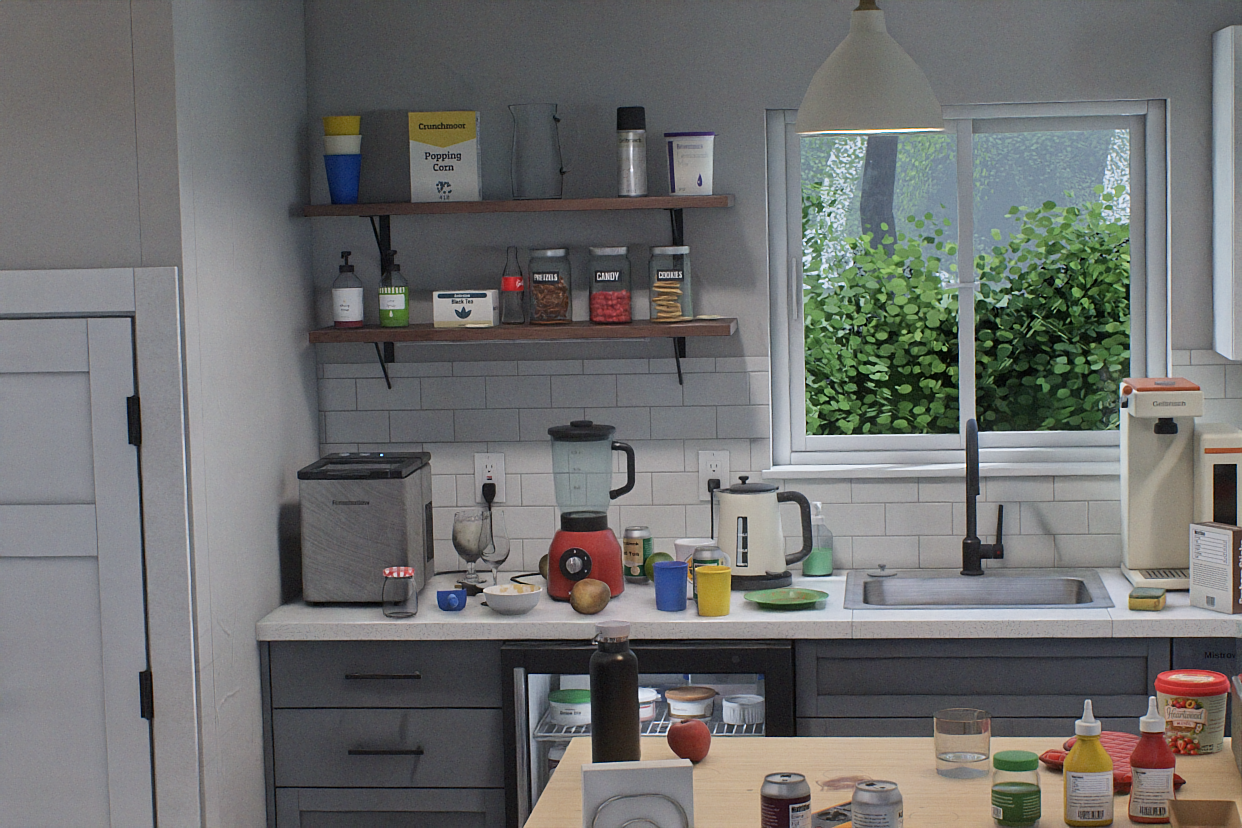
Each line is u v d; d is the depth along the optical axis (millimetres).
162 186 4589
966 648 4956
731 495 5344
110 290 4605
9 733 4729
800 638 4961
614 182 5549
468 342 5430
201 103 4738
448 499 5656
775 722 4943
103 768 4715
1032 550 5523
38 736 4723
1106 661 4936
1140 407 5145
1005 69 5430
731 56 5492
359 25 5575
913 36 5444
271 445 5239
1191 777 3622
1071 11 5401
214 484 4793
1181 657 4911
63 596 4689
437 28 5556
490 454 5629
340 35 5582
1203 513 5179
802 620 4958
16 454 4670
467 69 5559
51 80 4591
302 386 5523
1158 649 4915
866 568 5568
